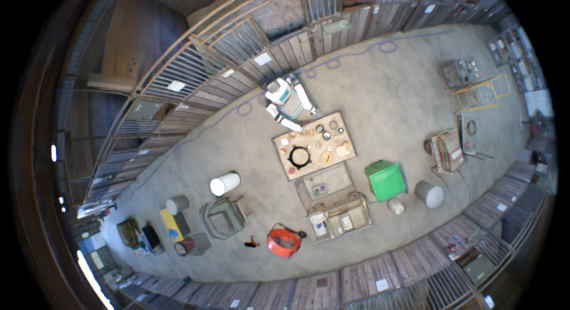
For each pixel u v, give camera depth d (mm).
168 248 5202
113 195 5367
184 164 4282
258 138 3642
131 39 1555
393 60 2682
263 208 3846
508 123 1639
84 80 2437
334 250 3571
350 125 3145
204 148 4030
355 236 3408
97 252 7657
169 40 2562
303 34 2066
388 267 2753
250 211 3944
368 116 3028
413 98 2704
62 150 3625
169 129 3320
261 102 3516
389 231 3194
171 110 2679
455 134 1965
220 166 3977
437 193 2283
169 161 4439
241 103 3583
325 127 2522
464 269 1359
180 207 4066
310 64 3149
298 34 2026
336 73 3053
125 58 1471
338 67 3021
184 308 3512
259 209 3876
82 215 4529
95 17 1147
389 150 3007
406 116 2810
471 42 1721
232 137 3792
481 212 1954
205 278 4898
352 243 3444
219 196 3302
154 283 5361
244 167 3818
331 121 2440
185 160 4253
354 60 2911
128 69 1539
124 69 1465
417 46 2429
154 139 3198
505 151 1832
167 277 5796
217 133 3878
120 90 1410
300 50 2516
